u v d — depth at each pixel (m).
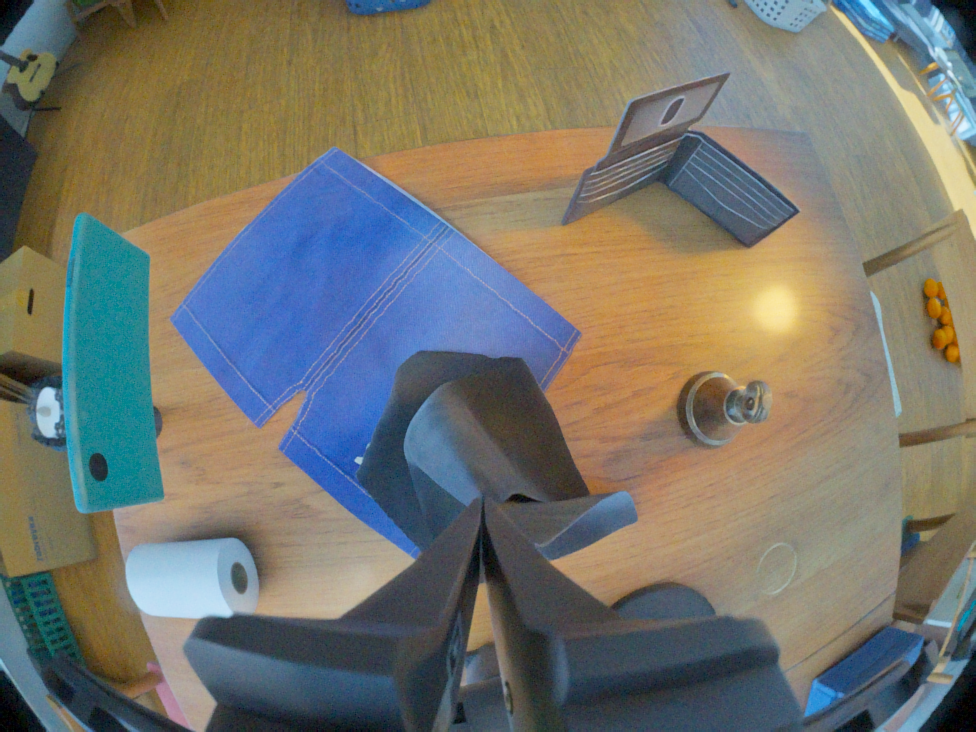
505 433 0.347
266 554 0.334
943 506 1.089
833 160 1.300
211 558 0.278
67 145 1.220
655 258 0.387
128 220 1.163
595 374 0.368
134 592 0.260
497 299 0.372
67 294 0.155
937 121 1.512
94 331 0.172
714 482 0.356
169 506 0.335
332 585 0.332
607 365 0.369
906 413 1.146
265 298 0.366
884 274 1.230
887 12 1.389
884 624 0.328
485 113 1.247
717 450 0.361
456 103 1.250
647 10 1.376
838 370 0.377
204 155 1.205
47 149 1.221
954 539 0.362
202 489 0.340
